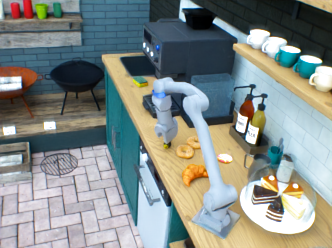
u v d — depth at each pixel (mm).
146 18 3490
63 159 2971
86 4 3232
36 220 2433
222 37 1816
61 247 2259
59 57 3404
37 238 2306
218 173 1246
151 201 1680
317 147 1475
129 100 2084
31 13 2989
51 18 3059
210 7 2251
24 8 2956
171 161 1608
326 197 1459
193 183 1489
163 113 1498
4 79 3022
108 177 2873
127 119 2213
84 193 2693
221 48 1817
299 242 1258
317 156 1481
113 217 2509
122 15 3395
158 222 1786
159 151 1668
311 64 1269
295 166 1624
